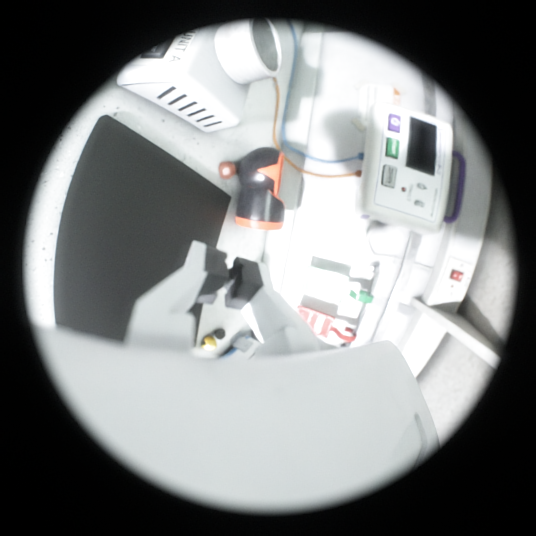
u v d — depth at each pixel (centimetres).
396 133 18.7
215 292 6.0
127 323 16.2
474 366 16.5
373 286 33.1
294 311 6.2
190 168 19.1
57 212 7.6
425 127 16.4
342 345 44.1
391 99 25.1
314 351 5.1
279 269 47.1
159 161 14.9
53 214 7.3
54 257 8.1
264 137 31.7
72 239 9.3
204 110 12.9
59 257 8.4
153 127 12.7
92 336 12.0
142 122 11.4
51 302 8.1
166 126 14.0
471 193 20.0
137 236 15.6
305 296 47.0
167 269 20.7
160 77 7.5
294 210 42.0
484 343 14.5
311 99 32.6
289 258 46.9
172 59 6.8
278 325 6.0
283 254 45.7
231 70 10.4
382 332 36.0
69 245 9.1
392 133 18.9
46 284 7.7
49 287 7.9
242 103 14.6
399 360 6.6
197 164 20.2
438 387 23.6
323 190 39.1
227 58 9.1
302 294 47.3
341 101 30.8
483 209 19.2
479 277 21.9
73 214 8.8
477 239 21.1
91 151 8.3
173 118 14.2
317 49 26.4
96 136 8.1
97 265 12.0
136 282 16.7
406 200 21.2
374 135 20.3
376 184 22.2
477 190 19.1
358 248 38.3
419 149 18.0
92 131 7.6
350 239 38.7
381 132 19.5
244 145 27.2
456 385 18.8
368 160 22.2
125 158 11.5
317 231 42.0
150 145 13.2
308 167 39.3
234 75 11.1
